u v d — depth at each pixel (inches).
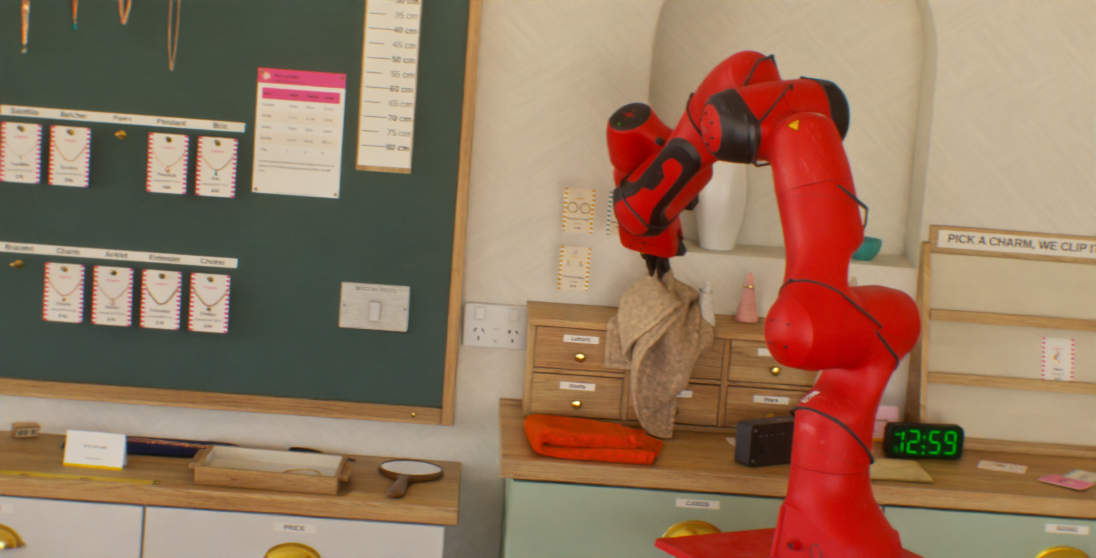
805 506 134.97
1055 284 171.43
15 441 170.15
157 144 167.81
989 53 170.13
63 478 161.54
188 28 167.62
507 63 169.48
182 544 161.99
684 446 163.22
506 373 173.20
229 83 168.33
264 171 169.39
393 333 171.56
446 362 171.52
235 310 171.03
